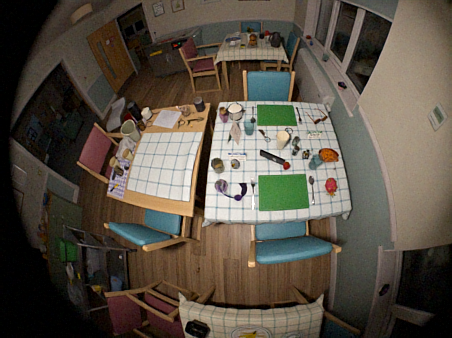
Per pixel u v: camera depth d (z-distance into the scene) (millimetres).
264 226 1013
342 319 497
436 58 179
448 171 211
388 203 616
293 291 898
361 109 938
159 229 964
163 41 1970
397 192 564
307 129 1087
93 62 1479
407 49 349
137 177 889
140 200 811
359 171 1003
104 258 594
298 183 882
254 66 2805
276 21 2331
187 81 2623
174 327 418
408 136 500
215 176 914
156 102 2368
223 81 2552
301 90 2098
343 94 1201
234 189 875
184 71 2577
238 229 1403
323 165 944
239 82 2522
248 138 1048
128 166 930
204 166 1750
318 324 369
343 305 624
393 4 277
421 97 363
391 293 313
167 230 965
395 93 561
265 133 1068
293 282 1080
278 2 1921
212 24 2338
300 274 1125
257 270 1174
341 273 911
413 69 364
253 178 909
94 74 1650
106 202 1399
